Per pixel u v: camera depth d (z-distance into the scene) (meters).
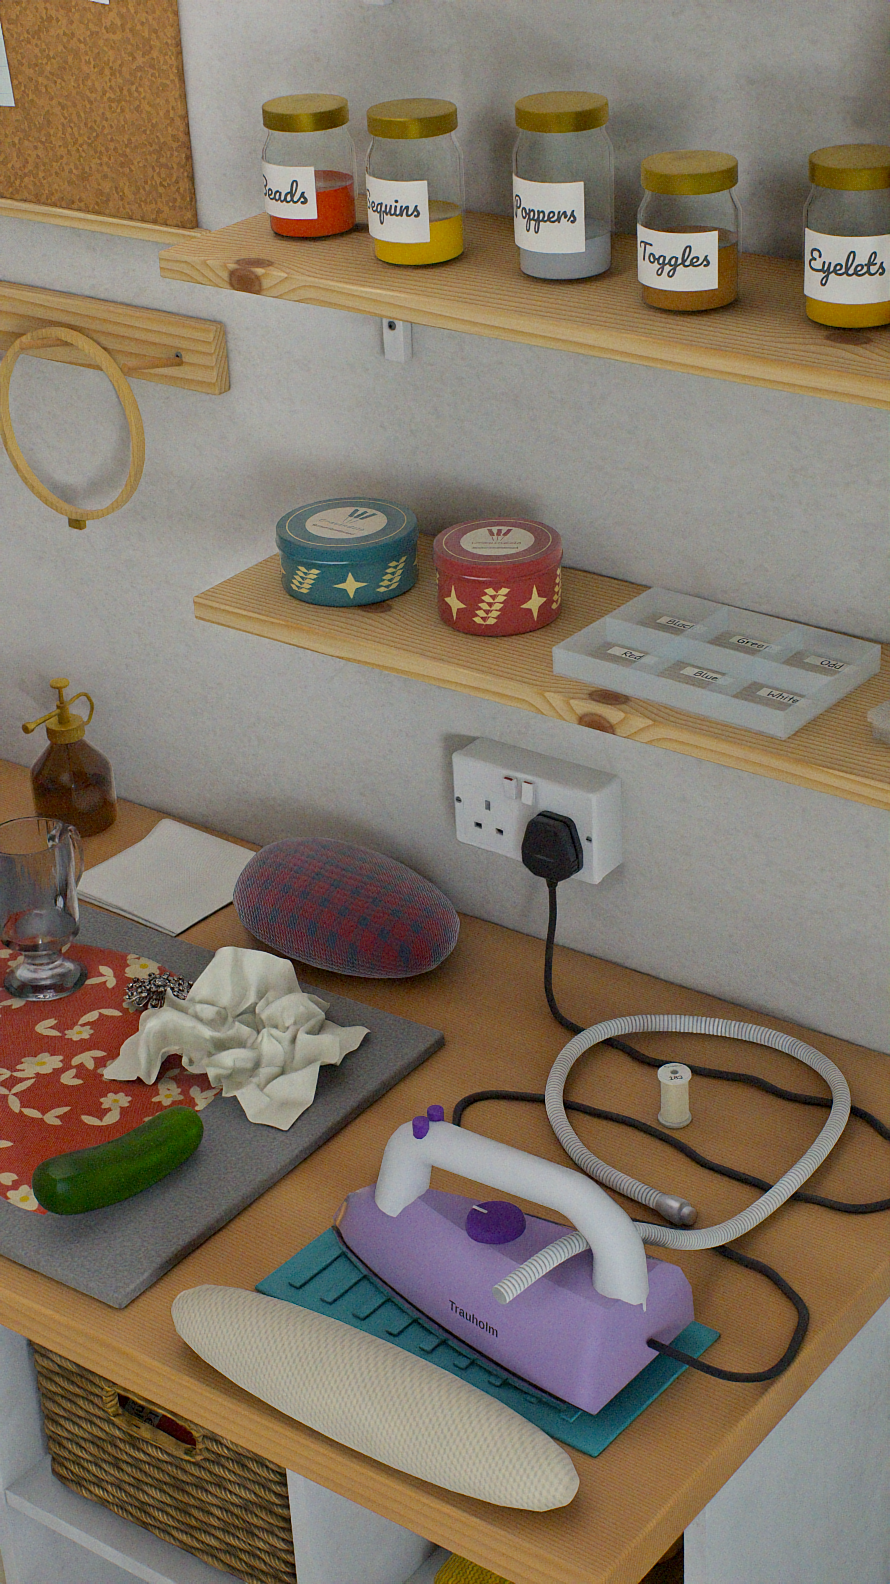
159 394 2.277
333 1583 2.078
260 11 2.034
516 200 1.797
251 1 2.036
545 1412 1.719
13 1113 2.040
